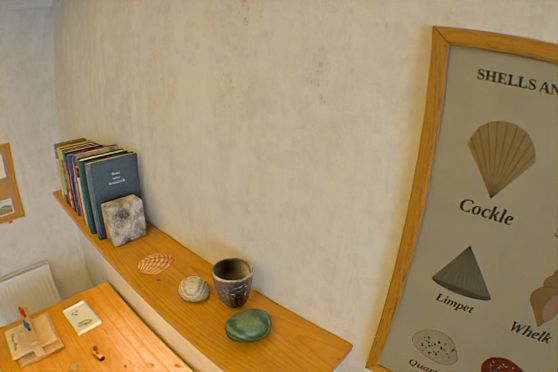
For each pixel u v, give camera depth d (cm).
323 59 45.7
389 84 40.6
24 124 139.9
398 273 45.1
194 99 67.4
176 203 83.7
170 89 72.5
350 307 55.1
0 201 136.4
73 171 92.7
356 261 51.7
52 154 158.5
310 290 60.3
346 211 50.5
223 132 64.0
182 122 72.4
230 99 60.3
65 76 131.1
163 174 84.4
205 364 105.1
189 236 83.9
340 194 50.4
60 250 175.2
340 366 60.9
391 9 37.0
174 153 78.0
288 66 50.0
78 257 186.9
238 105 59.4
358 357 57.0
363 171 46.7
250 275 62.3
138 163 93.3
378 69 40.9
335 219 52.3
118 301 141.8
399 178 43.4
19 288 147.7
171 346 123.0
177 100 71.7
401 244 43.7
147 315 130.6
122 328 125.7
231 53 57.0
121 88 90.0
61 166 100.6
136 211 85.4
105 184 82.4
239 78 57.4
